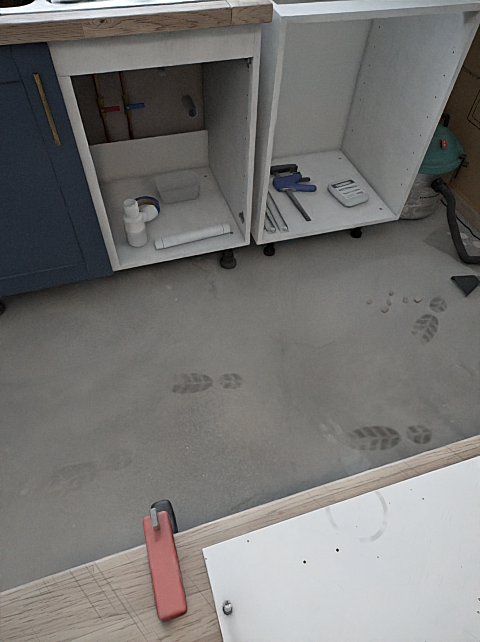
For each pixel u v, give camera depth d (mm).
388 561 396
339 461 1292
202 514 1193
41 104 1058
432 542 406
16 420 1349
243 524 428
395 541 406
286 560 394
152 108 1723
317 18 1111
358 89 1827
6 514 1183
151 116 1745
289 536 406
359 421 1373
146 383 1439
